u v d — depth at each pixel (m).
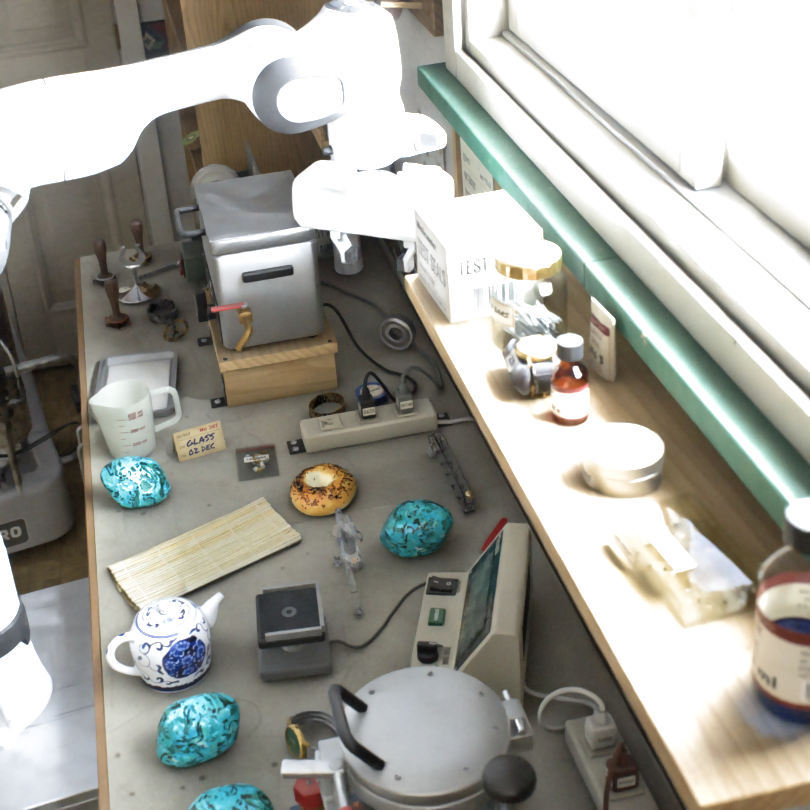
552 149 1.429
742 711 0.860
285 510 1.894
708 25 1.173
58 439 3.751
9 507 3.212
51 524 3.276
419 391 2.142
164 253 2.697
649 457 1.064
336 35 1.449
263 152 2.802
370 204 1.565
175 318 2.439
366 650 1.627
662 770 1.441
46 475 3.263
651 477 1.064
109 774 1.491
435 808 1.186
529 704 1.524
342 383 2.186
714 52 1.185
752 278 1.098
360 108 1.486
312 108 1.451
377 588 1.727
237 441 2.063
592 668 1.565
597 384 1.221
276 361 2.119
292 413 2.119
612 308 1.218
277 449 2.033
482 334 1.323
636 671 0.899
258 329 2.109
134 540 1.866
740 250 1.144
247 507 1.888
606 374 1.224
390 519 1.761
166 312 2.468
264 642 1.566
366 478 1.944
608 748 1.412
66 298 4.029
